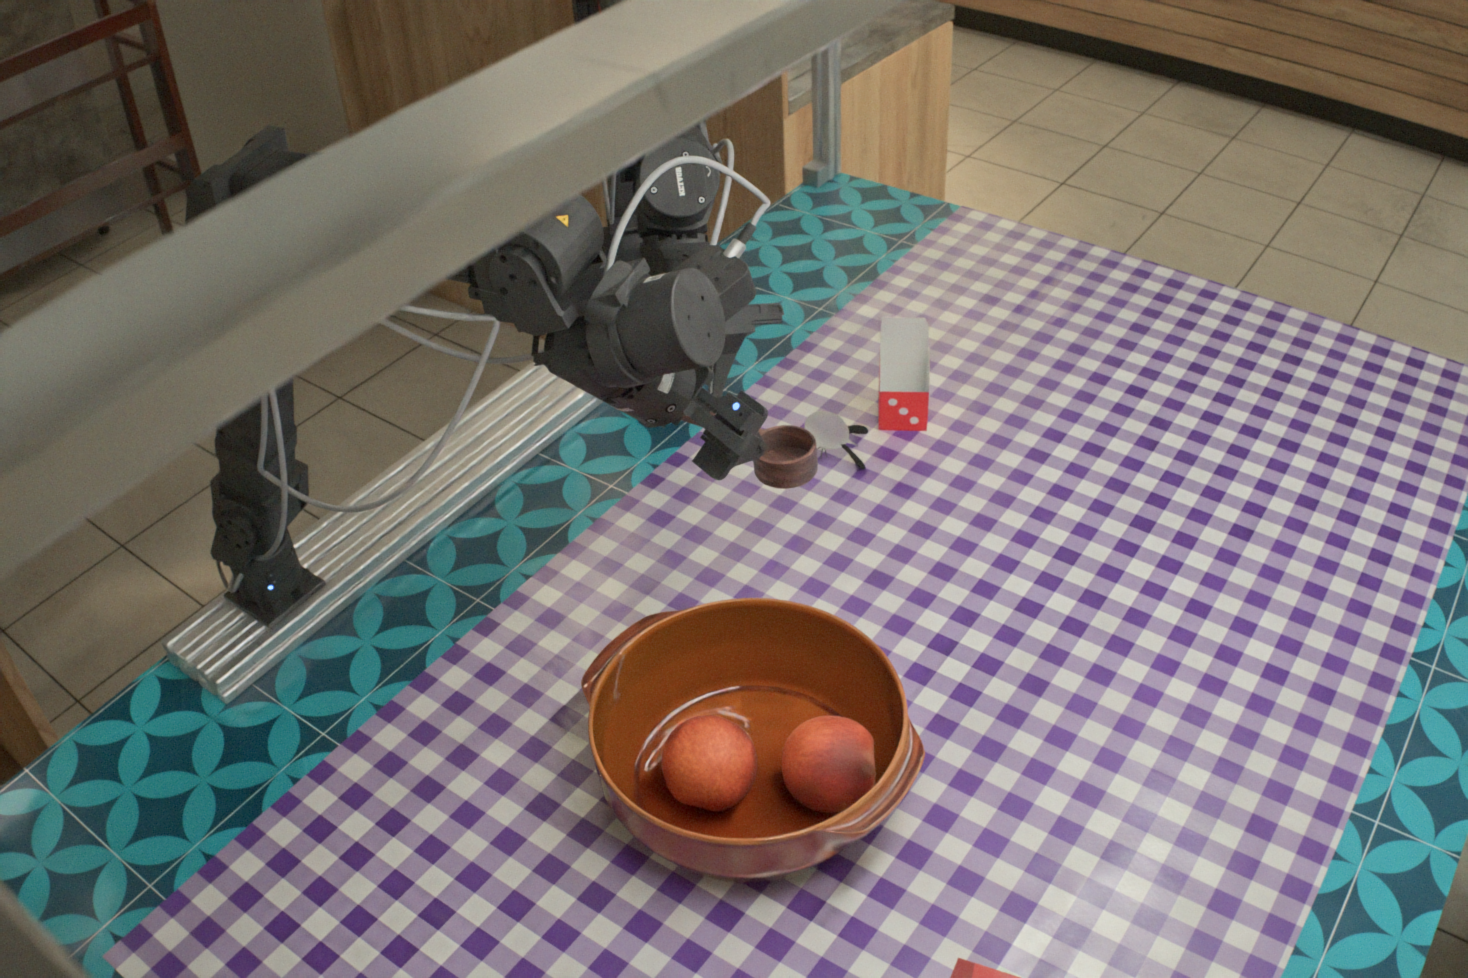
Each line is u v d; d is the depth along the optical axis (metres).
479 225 0.226
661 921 0.935
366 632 1.172
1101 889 0.938
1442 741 1.022
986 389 1.424
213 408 0.191
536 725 1.082
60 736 2.131
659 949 0.916
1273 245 3.269
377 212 0.212
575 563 1.233
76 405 0.173
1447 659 1.092
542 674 1.126
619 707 1.038
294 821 1.009
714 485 1.314
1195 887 0.934
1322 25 3.648
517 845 0.990
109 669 2.254
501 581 1.219
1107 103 3.968
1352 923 0.899
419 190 0.217
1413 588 1.162
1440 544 1.206
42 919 0.933
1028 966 0.893
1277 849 0.954
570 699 1.104
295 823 1.007
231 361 0.191
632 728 1.047
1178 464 1.314
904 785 0.926
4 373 0.180
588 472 1.339
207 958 0.910
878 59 2.424
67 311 0.193
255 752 1.065
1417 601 1.148
